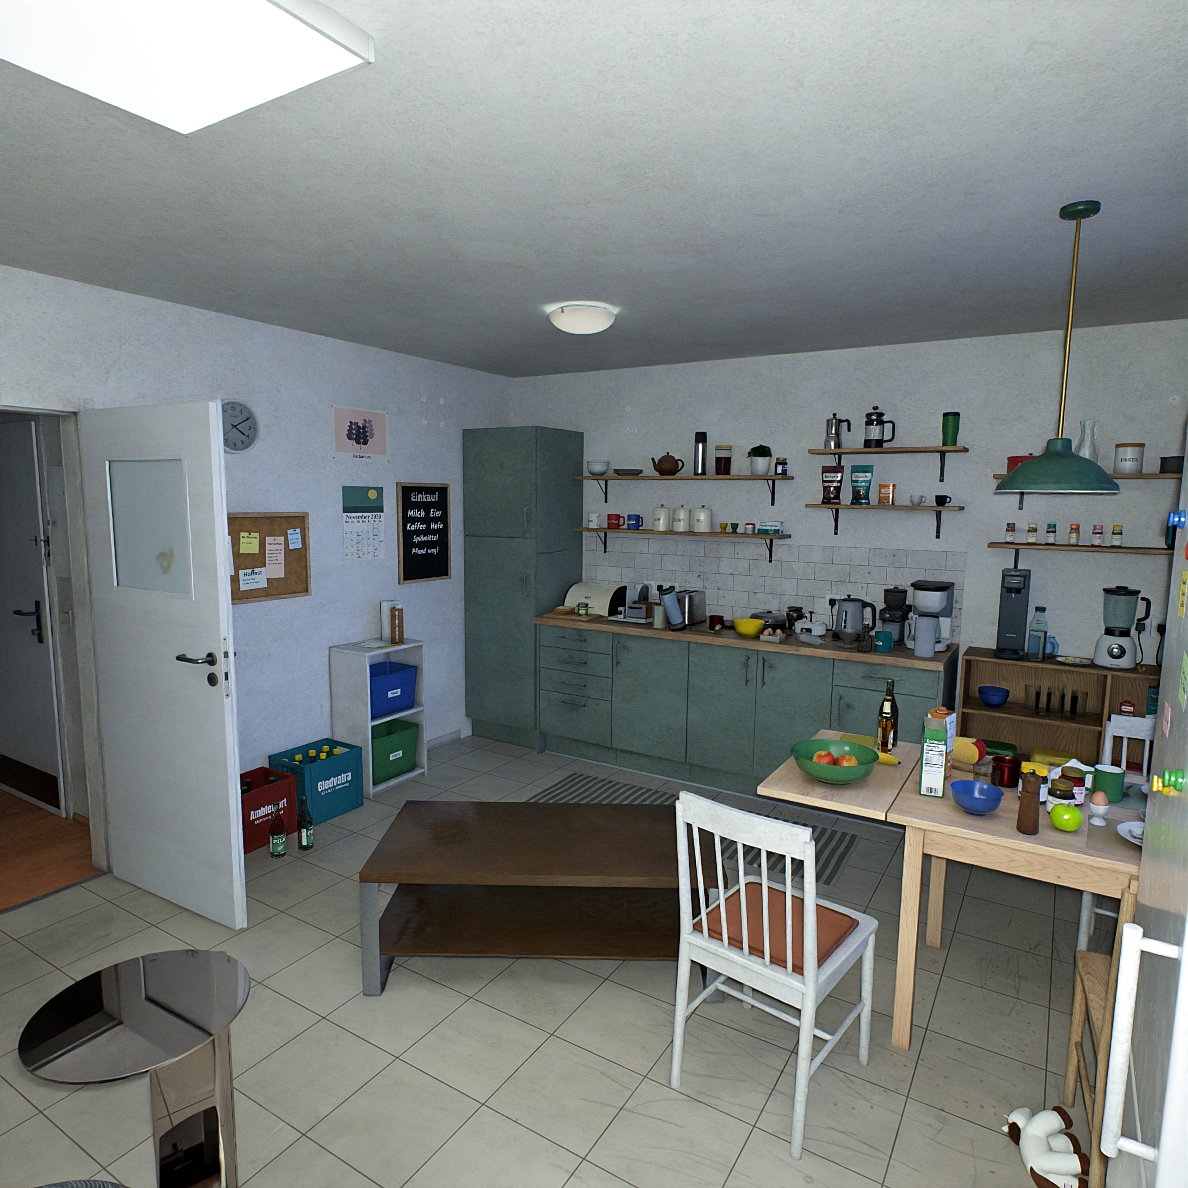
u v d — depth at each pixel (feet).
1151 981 4.016
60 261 9.267
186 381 11.479
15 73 5.094
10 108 5.562
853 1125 6.781
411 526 15.534
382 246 8.560
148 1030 4.865
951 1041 7.850
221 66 4.716
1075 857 6.657
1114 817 7.421
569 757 16.251
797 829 6.104
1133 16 4.356
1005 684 13.218
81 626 10.732
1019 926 9.991
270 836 11.569
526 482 15.852
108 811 10.957
